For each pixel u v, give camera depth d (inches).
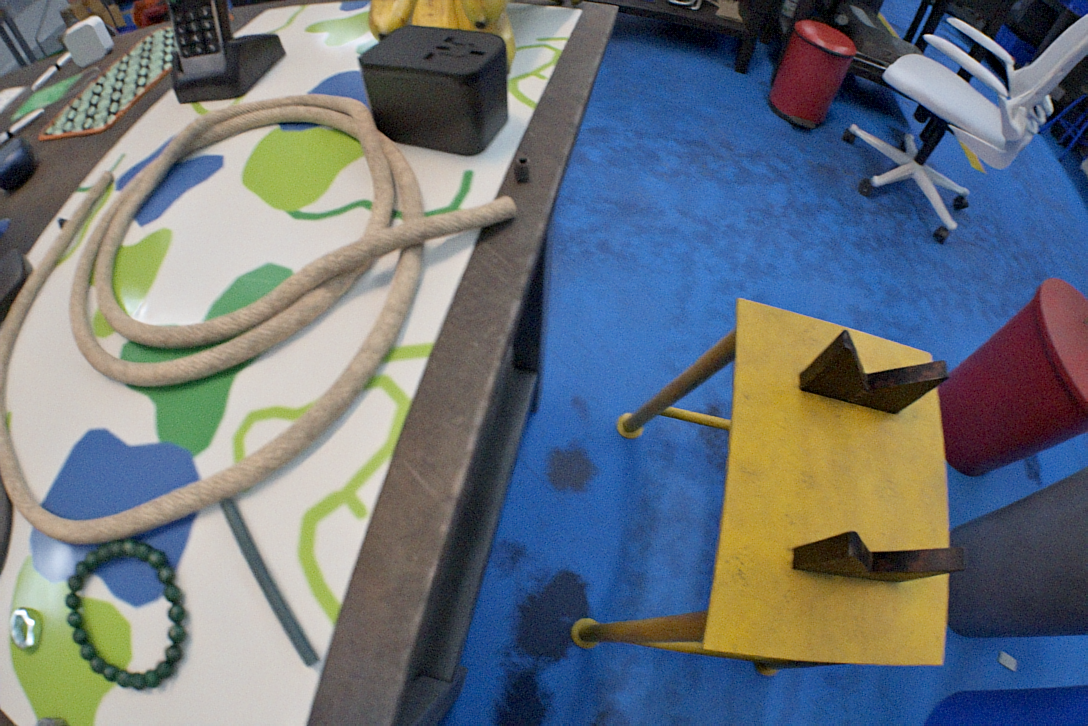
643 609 33.99
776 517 17.22
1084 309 25.31
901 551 14.19
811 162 58.20
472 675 31.80
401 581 6.24
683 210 52.49
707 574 35.06
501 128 10.38
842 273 48.96
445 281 8.45
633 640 23.75
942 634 14.46
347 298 8.30
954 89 43.09
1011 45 83.29
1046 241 55.48
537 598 34.48
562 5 14.28
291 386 7.52
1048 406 25.52
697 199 53.43
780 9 67.63
